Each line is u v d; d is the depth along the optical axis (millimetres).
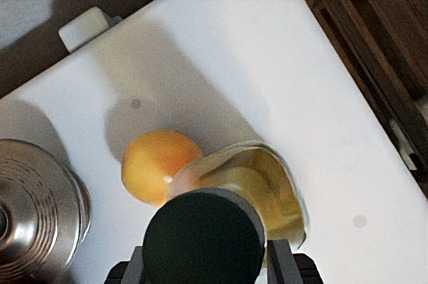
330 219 383
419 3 519
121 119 412
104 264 411
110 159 413
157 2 411
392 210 375
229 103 397
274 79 392
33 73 646
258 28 395
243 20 397
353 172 381
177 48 405
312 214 385
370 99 949
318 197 384
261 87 394
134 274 131
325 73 386
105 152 413
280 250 141
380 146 378
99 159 414
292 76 390
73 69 420
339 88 384
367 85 1011
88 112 417
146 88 409
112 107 413
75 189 351
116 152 412
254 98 394
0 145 357
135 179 343
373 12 800
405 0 521
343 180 382
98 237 413
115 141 412
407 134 800
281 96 391
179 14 406
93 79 417
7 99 431
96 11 431
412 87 787
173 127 404
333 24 1025
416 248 372
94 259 413
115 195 411
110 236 411
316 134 386
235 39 398
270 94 392
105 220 412
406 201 374
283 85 391
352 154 381
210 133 399
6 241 336
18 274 347
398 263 374
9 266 345
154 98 408
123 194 410
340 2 751
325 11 996
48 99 423
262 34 394
